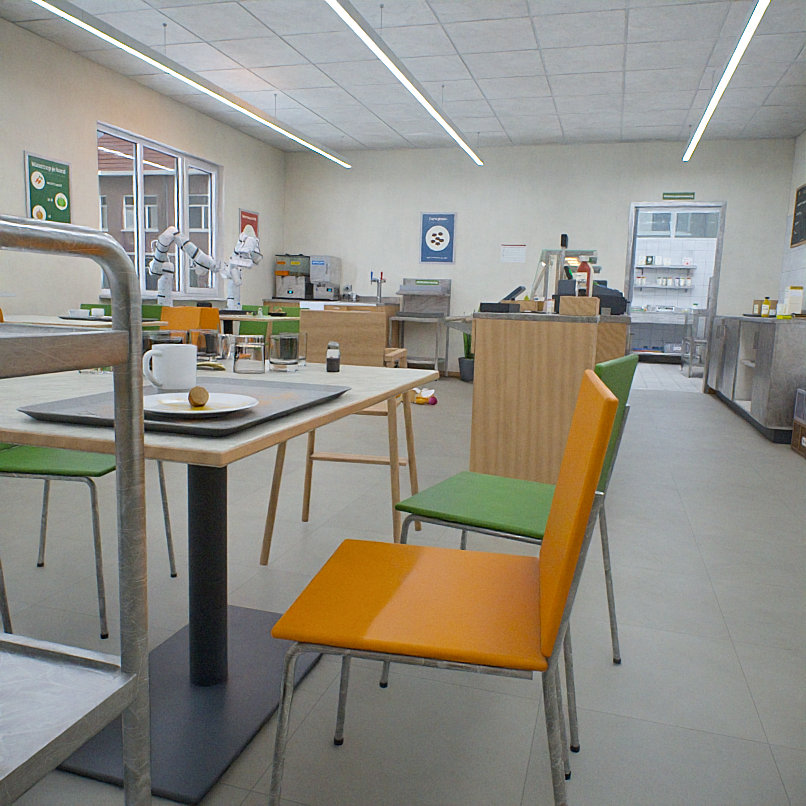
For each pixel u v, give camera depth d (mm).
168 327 5376
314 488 3456
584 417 1085
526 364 3169
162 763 1375
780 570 2573
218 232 7826
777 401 5029
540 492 1798
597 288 3912
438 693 1687
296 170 9054
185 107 6957
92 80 5725
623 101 6326
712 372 7611
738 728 1588
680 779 1408
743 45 4091
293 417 1172
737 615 2178
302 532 2805
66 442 976
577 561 926
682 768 1442
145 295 6691
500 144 8170
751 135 7349
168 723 1503
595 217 8094
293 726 1537
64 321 4290
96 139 5817
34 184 5225
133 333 608
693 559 2655
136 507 630
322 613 1066
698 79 5628
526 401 3190
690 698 1703
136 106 6261
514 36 4859
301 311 2368
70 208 5579
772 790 1385
